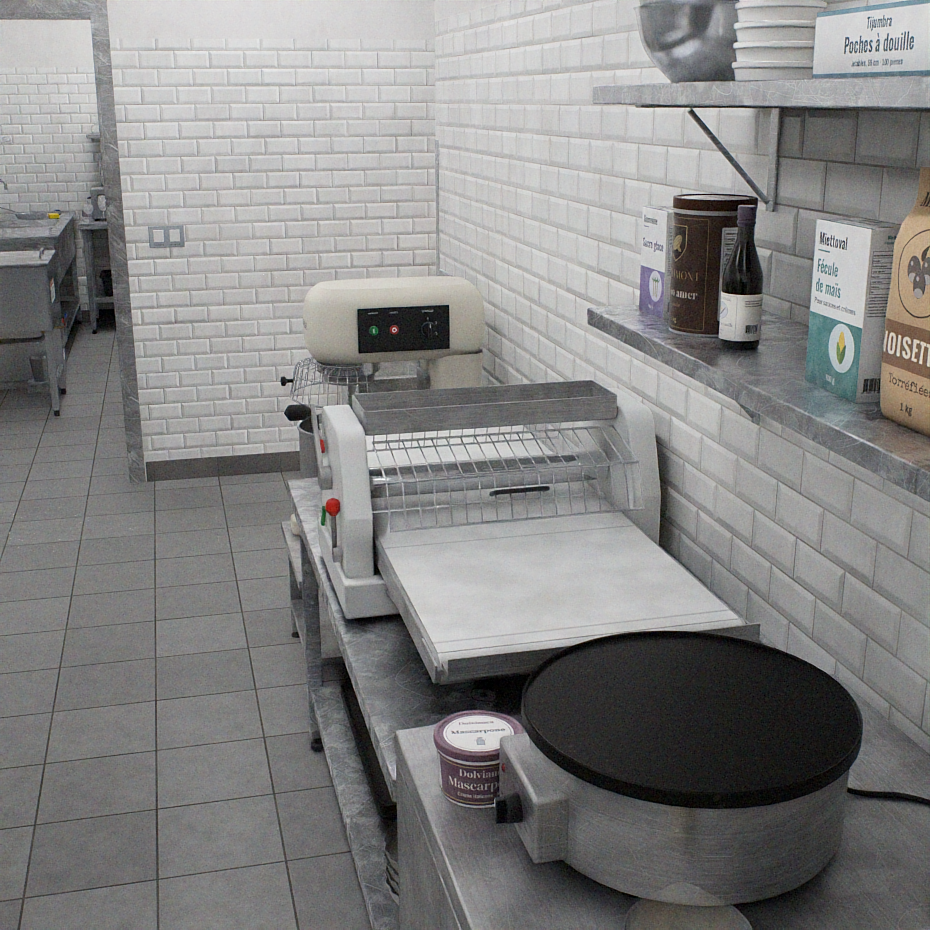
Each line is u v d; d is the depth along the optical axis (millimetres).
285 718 3508
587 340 2875
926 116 1540
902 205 1607
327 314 3420
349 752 2942
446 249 4241
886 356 1295
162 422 5625
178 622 4153
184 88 5228
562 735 1358
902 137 1594
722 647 1574
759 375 1523
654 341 1752
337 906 2685
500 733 1531
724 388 1539
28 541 4917
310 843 2915
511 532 2314
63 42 9145
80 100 9293
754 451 2081
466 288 3518
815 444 1878
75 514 5237
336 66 5358
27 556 4755
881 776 1576
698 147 2204
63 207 9488
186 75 5214
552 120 3004
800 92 1301
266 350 5649
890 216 1636
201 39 5187
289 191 5465
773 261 1964
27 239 7695
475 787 1497
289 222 5505
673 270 1781
